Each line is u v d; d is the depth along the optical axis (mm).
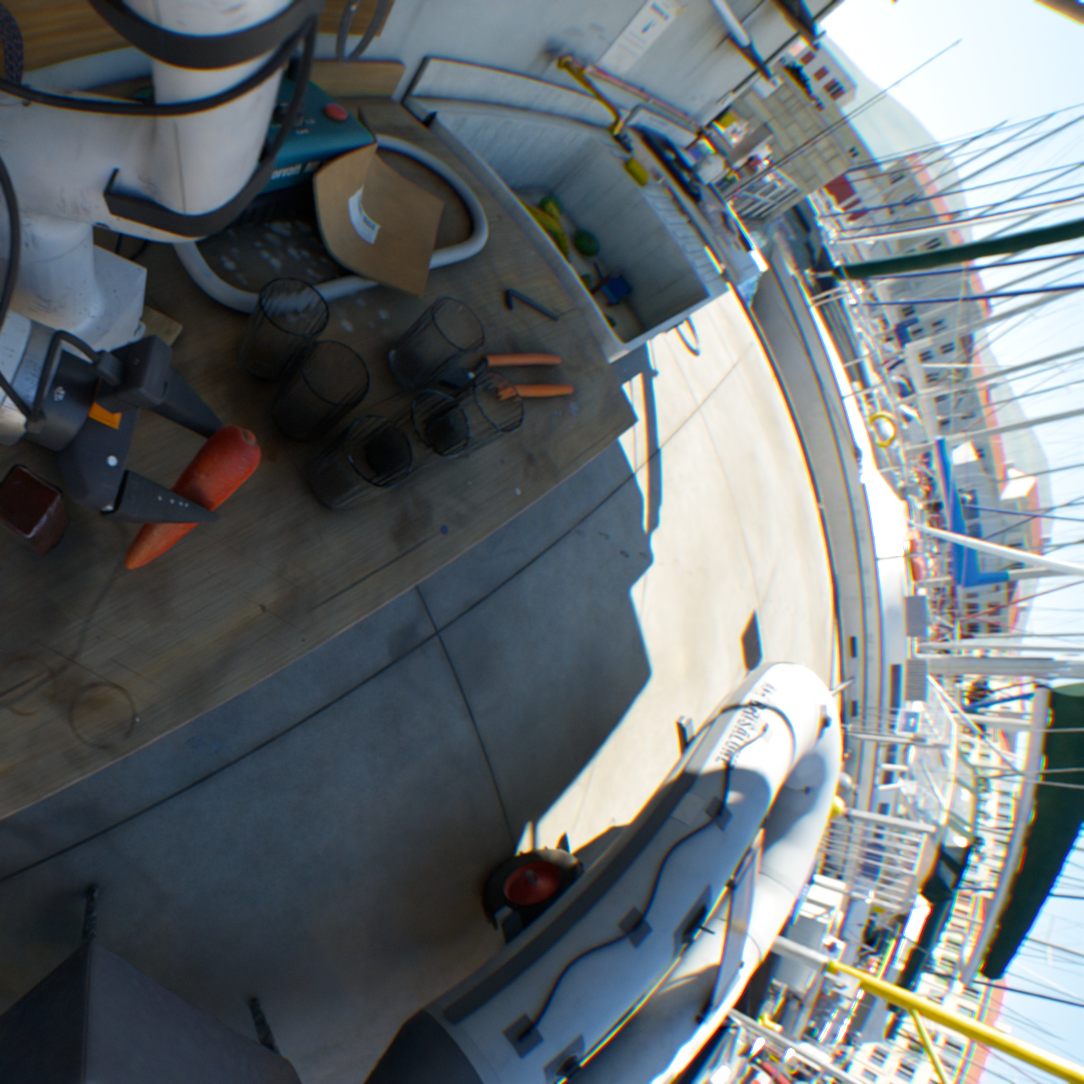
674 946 530
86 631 473
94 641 472
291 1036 1287
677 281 585
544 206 728
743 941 547
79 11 288
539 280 492
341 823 1314
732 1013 783
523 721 1324
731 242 447
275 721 1325
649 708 1325
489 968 797
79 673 471
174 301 485
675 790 755
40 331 259
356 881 1308
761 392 1399
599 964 600
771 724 602
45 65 353
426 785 1318
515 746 1321
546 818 1312
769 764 561
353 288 470
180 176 166
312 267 488
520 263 492
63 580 474
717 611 1340
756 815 540
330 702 1327
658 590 1341
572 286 509
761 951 520
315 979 1295
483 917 1300
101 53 367
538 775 1318
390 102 505
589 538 1347
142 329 463
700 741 801
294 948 1300
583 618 1337
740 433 1379
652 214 529
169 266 487
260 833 1314
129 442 307
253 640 473
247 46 85
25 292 326
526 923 1019
